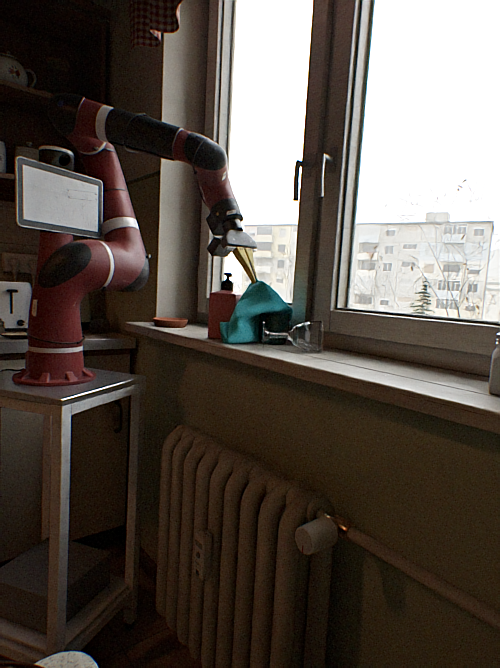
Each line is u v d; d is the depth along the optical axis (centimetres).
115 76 184.9
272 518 89.2
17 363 152.5
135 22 142.2
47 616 120.2
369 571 91.8
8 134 189.9
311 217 121.5
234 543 99.7
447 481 78.3
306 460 104.9
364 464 91.9
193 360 143.4
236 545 99.9
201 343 120.5
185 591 115.8
